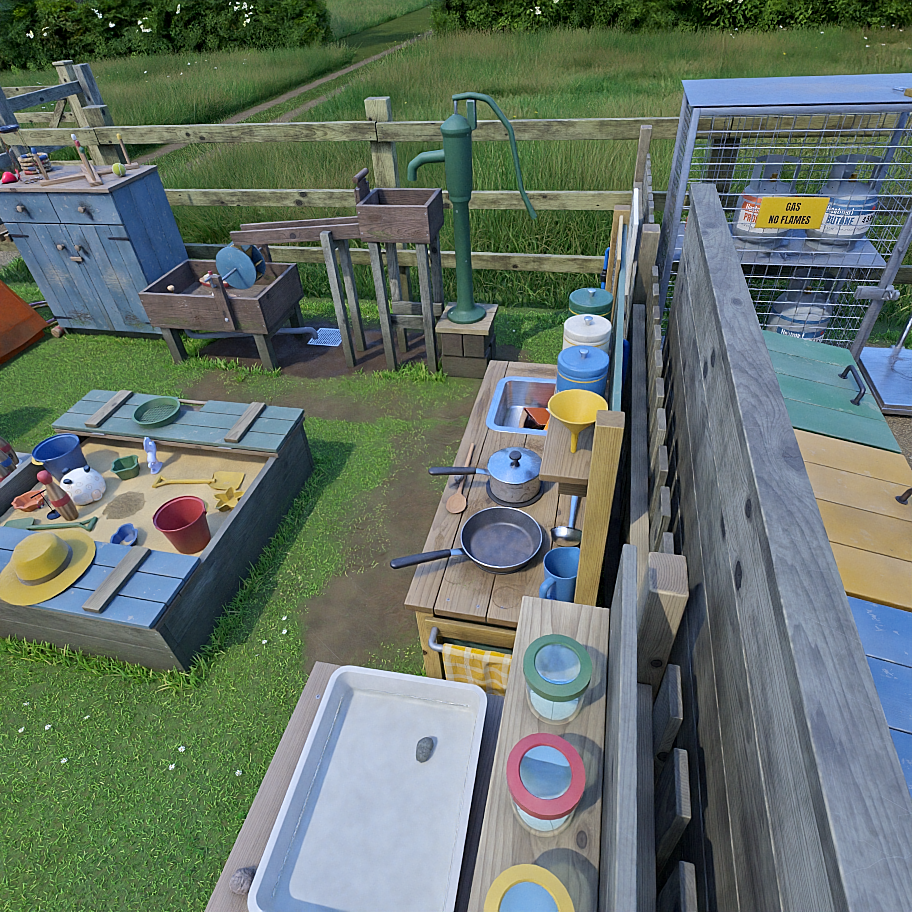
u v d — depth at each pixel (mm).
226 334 3433
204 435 2391
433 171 5627
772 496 653
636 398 1472
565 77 9788
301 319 3562
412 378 3164
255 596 2139
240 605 2097
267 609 2093
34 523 2255
